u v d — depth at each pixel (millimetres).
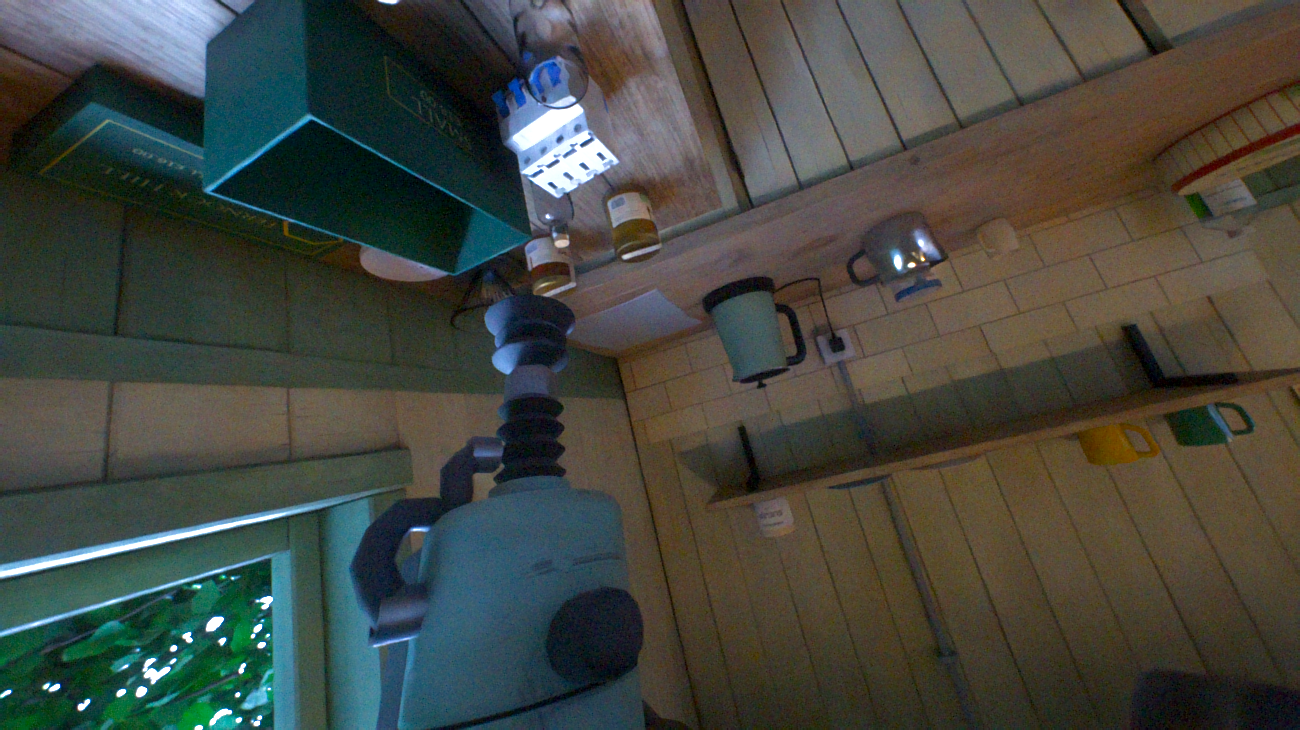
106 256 335
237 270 418
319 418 448
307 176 291
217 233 411
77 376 299
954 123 612
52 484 278
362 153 340
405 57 287
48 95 264
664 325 1074
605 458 1056
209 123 242
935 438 1054
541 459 89
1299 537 845
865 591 1042
